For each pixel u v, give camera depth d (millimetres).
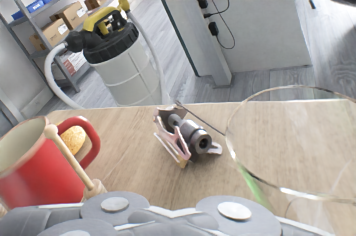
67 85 2334
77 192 290
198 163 269
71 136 368
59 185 274
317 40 1488
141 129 352
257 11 1312
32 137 323
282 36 1324
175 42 2286
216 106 325
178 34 1580
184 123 275
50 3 2269
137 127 360
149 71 1219
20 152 319
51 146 275
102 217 57
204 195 238
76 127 383
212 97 1471
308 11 1773
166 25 2737
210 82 1592
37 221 59
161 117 299
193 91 1591
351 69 1231
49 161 269
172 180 266
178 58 2019
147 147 320
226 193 231
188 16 1374
